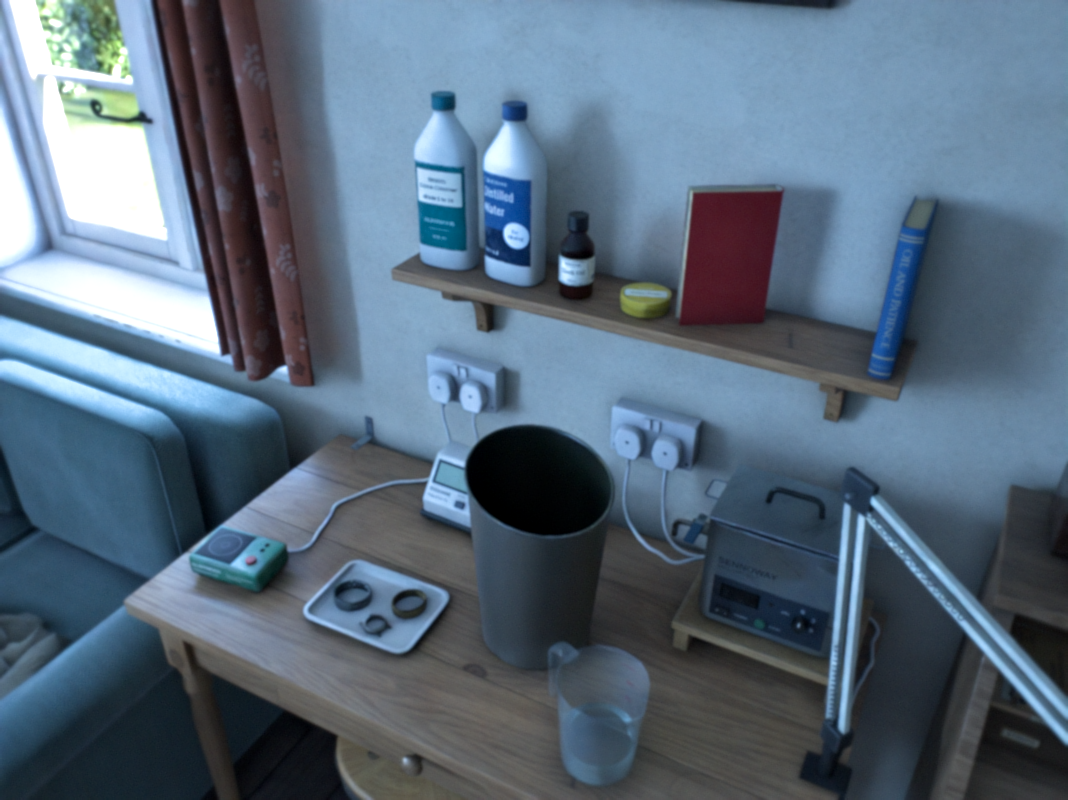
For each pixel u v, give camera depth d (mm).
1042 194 1100
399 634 1412
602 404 1566
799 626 1260
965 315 1209
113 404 1771
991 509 1320
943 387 1269
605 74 1289
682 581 1524
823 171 1209
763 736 1261
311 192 1654
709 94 1233
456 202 1382
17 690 1509
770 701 1312
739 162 1257
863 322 1280
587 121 1335
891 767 1641
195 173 1620
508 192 1323
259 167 1554
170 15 1485
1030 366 1201
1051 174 1086
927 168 1147
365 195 1598
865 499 1007
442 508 1620
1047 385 1202
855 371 1179
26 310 2289
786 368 1203
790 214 1257
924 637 1477
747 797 1180
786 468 1451
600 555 1263
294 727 2185
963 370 1245
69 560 2034
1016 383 1219
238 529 1630
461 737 1256
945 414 1286
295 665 1363
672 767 1217
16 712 1445
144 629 1611
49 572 1998
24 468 1950
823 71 1152
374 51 1451
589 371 1546
